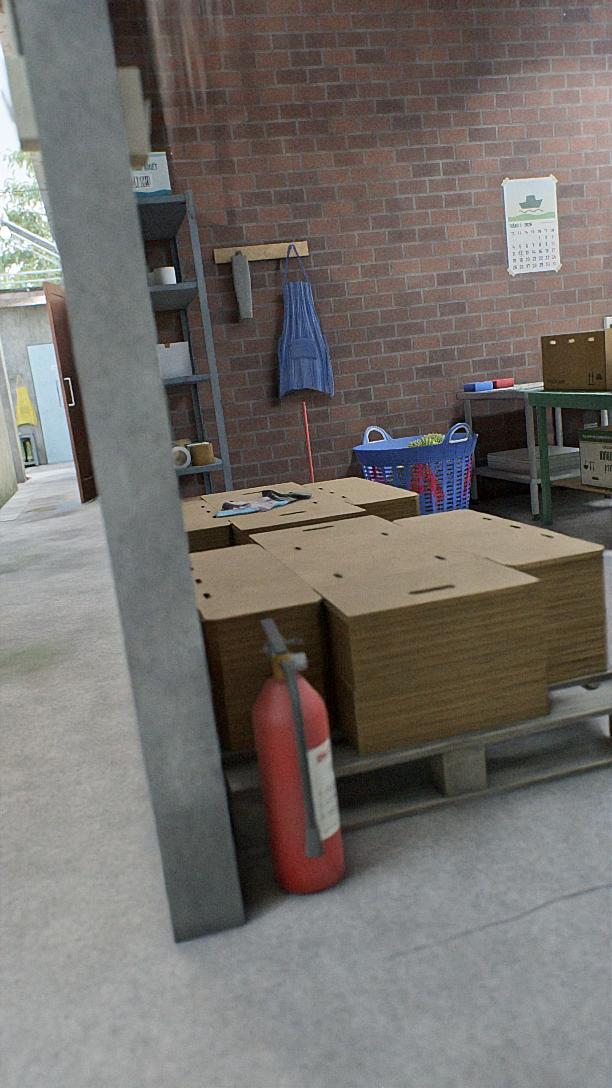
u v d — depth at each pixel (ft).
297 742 4.621
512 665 5.718
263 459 16.513
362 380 16.728
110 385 4.041
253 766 5.598
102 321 3.984
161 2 14.742
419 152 16.253
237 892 4.643
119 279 3.972
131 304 4.003
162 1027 4.005
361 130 15.922
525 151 16.754
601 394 12.282
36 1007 4.245
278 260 15.951
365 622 5.410
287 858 4.870
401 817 5.598
